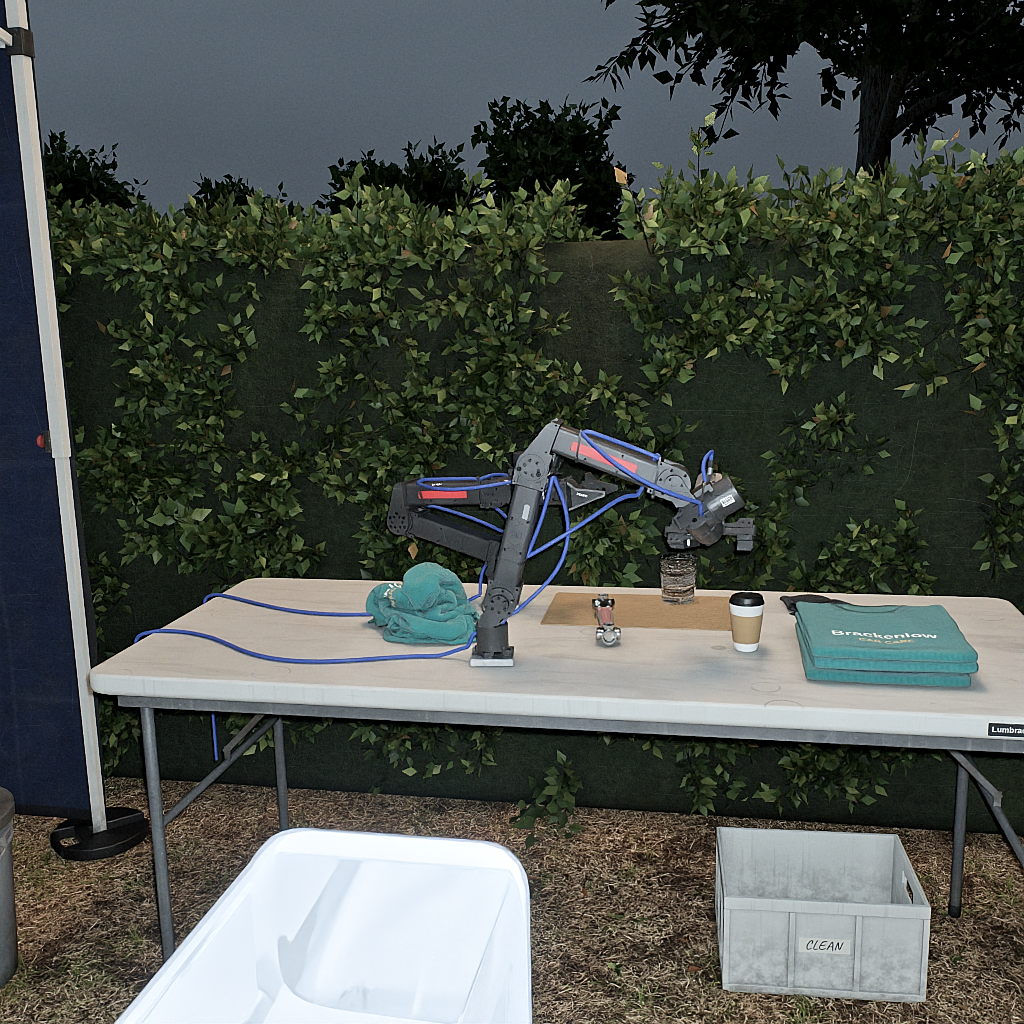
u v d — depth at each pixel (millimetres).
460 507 2841
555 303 2692
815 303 2532
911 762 2751
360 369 2818
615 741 2853
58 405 2633
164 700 1987
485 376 2619
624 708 1790
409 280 2749
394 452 2735
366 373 2817
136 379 2895
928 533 2633
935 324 2538
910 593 2538
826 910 2110
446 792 3022
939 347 2546
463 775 2990
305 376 2850
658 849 2772
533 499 1908
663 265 2490
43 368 2621
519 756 2948
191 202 2747
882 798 2783
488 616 1949
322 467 2883
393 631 2137
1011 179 2378
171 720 3128
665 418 2697
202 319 2872
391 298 2766
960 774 2368
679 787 2880
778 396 2636
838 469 2643
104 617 3020
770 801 2730
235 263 2840
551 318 2627
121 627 3099
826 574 2698
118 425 2936
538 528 1979
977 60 11296
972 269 2500
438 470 2832
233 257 2555
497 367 2704
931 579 2476
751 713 1751
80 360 2960
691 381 2668
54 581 2793
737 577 2664
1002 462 2517
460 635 2101
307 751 3065
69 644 2831
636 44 10359
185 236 2959
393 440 2824
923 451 2598
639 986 2210
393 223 2642
